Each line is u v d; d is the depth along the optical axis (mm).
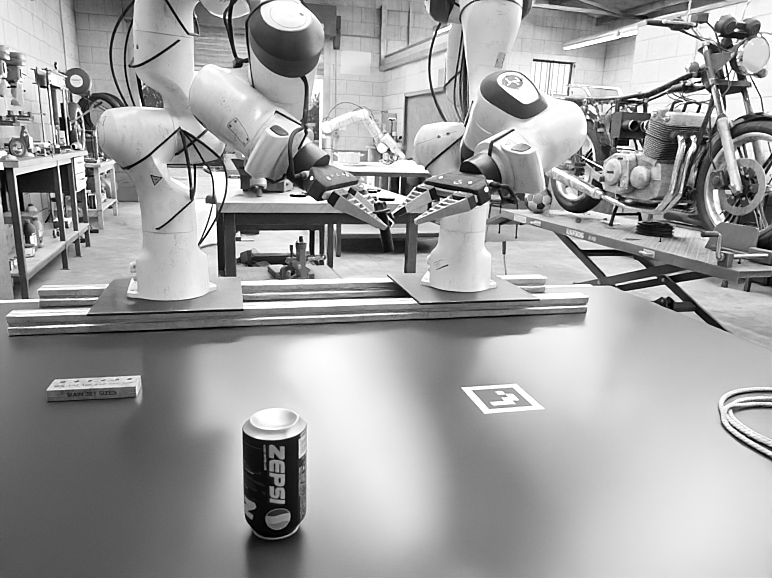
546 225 3980
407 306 1349
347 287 1519
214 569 559
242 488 688
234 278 1484
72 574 545
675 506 686
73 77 7522
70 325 1179
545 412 914
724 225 2968
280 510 588
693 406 956
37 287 4259
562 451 799
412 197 904
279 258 4398
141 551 579
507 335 1276
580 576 568
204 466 730
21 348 1093
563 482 726
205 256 1334
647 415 918
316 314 1307
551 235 7683
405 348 1172
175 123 1207
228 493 677
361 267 5335
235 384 973
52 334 1173
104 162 7015
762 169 2771
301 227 4246
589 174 3878
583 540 620
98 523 617
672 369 1115
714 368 1128
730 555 606
